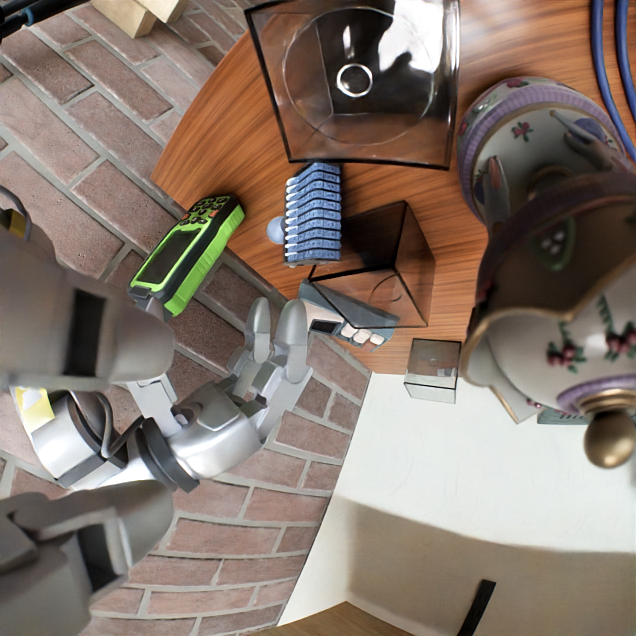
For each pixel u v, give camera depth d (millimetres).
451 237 210
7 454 130
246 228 297
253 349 221
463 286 256
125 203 259
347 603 296
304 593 359
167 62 277
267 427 167
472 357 71
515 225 53
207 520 296
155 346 67
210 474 147
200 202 258
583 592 111
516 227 52
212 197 258
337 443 519
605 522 161
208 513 298
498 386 83
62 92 166
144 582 195
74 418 106
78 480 97
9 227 100
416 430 475
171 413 152
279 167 207
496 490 314
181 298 205
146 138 272
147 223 282
